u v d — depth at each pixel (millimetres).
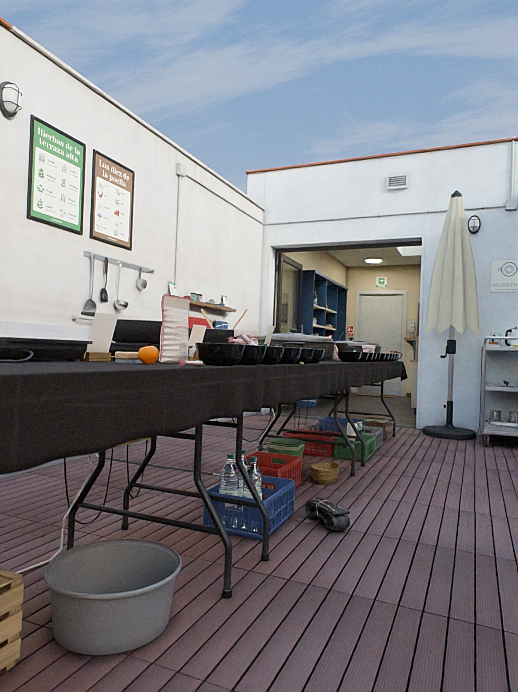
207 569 1821
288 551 2011
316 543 2106
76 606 1288
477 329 5003
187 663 1279
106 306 3729
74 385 918
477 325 5006
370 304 10350
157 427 1166
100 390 981
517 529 2387
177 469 3283
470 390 5367
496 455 4209
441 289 5156
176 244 4557
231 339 1815
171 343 1620
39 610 1514
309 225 6155
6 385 785
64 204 3320
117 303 3761
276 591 1675
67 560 1518
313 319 7756
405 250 9174
